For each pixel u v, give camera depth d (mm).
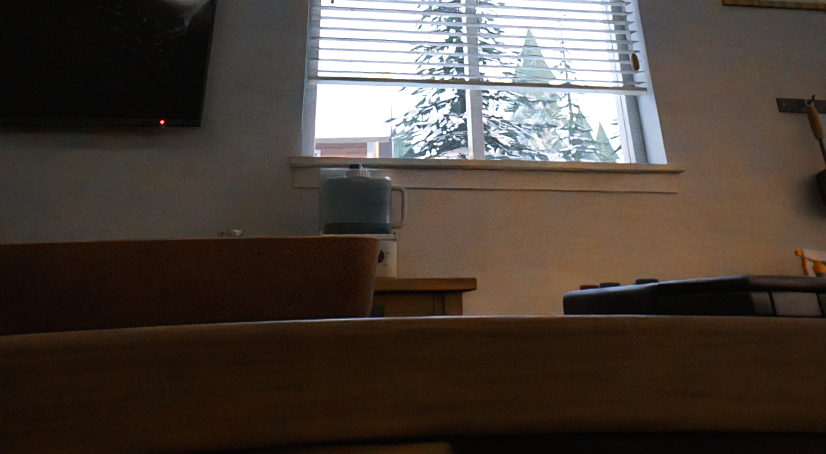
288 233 1999
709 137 2346
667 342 200
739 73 2471
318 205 1898
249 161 2067
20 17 2074
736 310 324
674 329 201
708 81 2437
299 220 2018
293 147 2105
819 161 2374
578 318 200
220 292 372
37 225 1913
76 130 2030
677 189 2235
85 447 169
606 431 190
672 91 2398
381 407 181
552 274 2070
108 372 176
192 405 175
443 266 2029
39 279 359
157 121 2007
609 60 2440
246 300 373
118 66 2056
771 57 2521
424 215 2081
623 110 2503
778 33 2571
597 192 2200
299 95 2177
